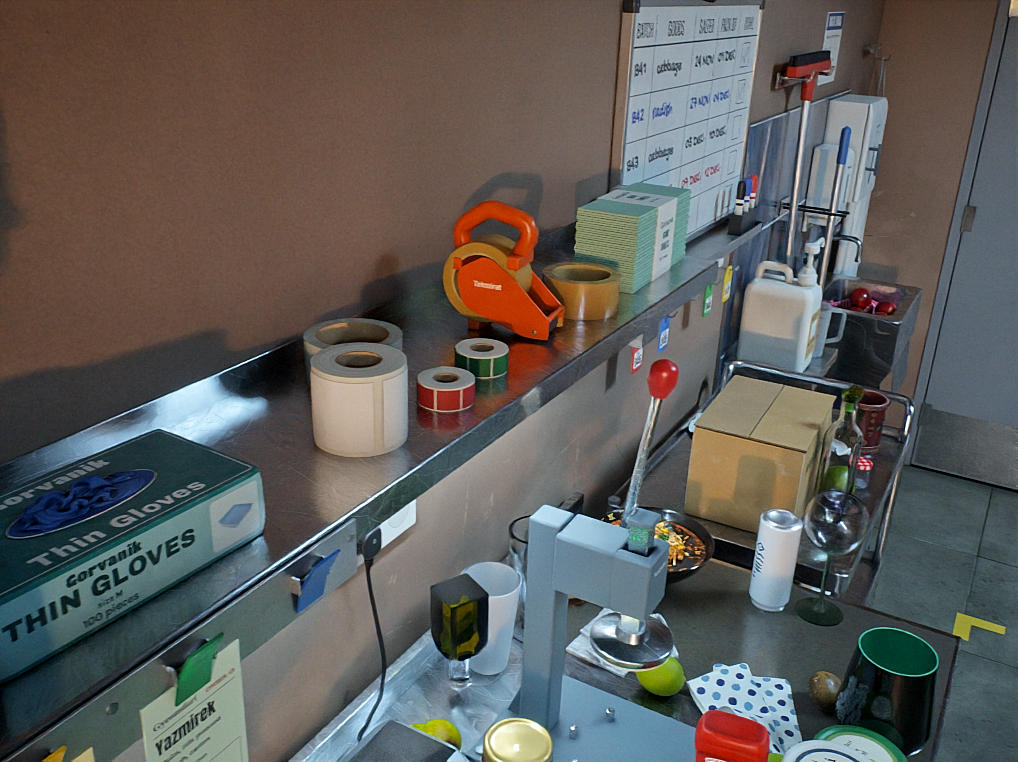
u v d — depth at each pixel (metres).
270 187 0.970
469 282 1.164
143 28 0.799
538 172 1.464
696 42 1.879
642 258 1.354
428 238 1.241
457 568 1.522
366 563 1.240
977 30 3.396
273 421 0.931
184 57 0.842
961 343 3.760
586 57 1.518
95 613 0.625
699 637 1.521
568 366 1.099
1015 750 2.523
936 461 3.955
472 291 1.167
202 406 0.950
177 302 0.897
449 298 1.187
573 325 1.220
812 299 2.456
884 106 3.151
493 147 1.332
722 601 1.612
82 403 0.829
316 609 1.207
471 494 1.507
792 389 2.038
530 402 1.031
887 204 3.730
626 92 1.635
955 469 3.927
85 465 0.718
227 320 0.959
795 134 2.754
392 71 1.100
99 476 0.673
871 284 3.374
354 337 1.064
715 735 1.099
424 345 1.135
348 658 1.298
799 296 2.459
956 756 2.495
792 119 2.687
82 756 0.577
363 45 1.046
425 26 1.135
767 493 1.835
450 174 1.252
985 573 3.289
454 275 1.175
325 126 1.021
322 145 1.024
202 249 0.909
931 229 3.680
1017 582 3.246
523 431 1.623
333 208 1.063
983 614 3.071
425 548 1.417
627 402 2.045
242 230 0.949
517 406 1.006
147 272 0.859
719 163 2.176
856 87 3.409
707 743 1.105
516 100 1.358
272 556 0.718
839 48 3.041
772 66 2.433
